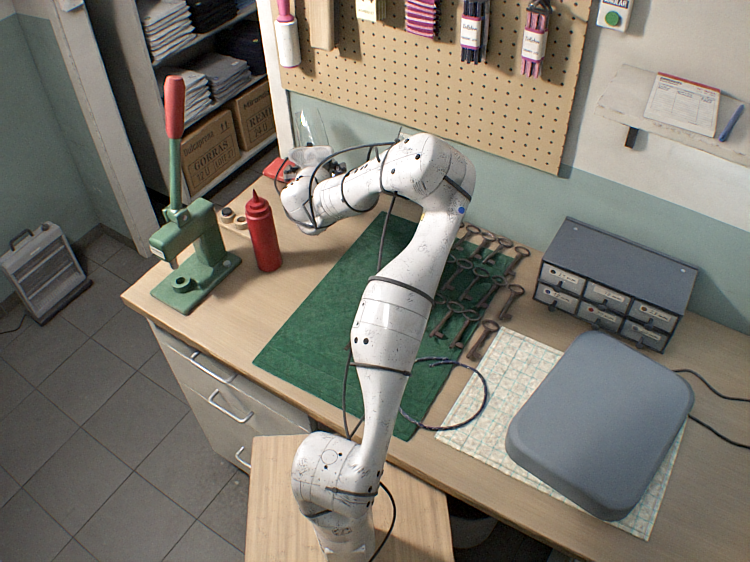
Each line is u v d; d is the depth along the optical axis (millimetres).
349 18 1169
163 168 2627
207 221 1201
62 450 1941
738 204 980
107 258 2605
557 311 1196
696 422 1006
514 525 911
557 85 1021
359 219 1403
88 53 1929
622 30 886
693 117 804
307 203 1015
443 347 1137
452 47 1088
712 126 788
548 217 1249
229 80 2620
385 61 1194
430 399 1058
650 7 855
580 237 1171
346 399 1061
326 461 710
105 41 2237
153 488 1852
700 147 791
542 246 1311
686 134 792
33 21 1876
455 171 775
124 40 2163
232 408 1413
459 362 1108
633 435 931
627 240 1157
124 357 2222
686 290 1067
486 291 1233
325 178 1150
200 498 1831
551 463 905
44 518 1764
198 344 1161
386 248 1327
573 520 897
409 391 1071
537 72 991
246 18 2952
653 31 878
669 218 1083
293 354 1132
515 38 1006
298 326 1179
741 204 977
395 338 733
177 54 2665
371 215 1412
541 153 1134
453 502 1808
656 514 890
